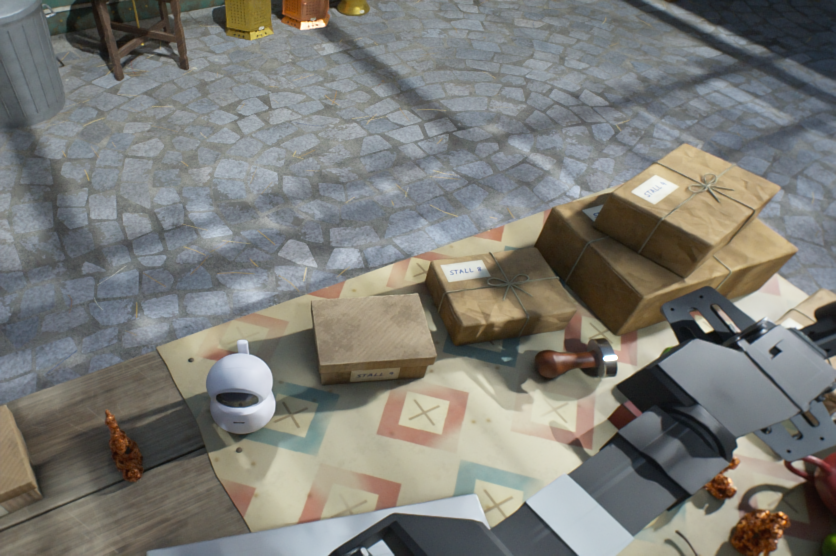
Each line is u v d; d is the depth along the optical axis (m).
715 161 0.932
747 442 0.808
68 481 0.746
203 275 1.947
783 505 0.751
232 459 0.770
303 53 2.926
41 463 0.761
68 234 2.054
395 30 3.115
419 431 0.804
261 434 0.795
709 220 0.840
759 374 0.386
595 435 0.808
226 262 1.991
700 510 0.744
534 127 2.563
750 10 3.400
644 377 0.382
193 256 2.002
